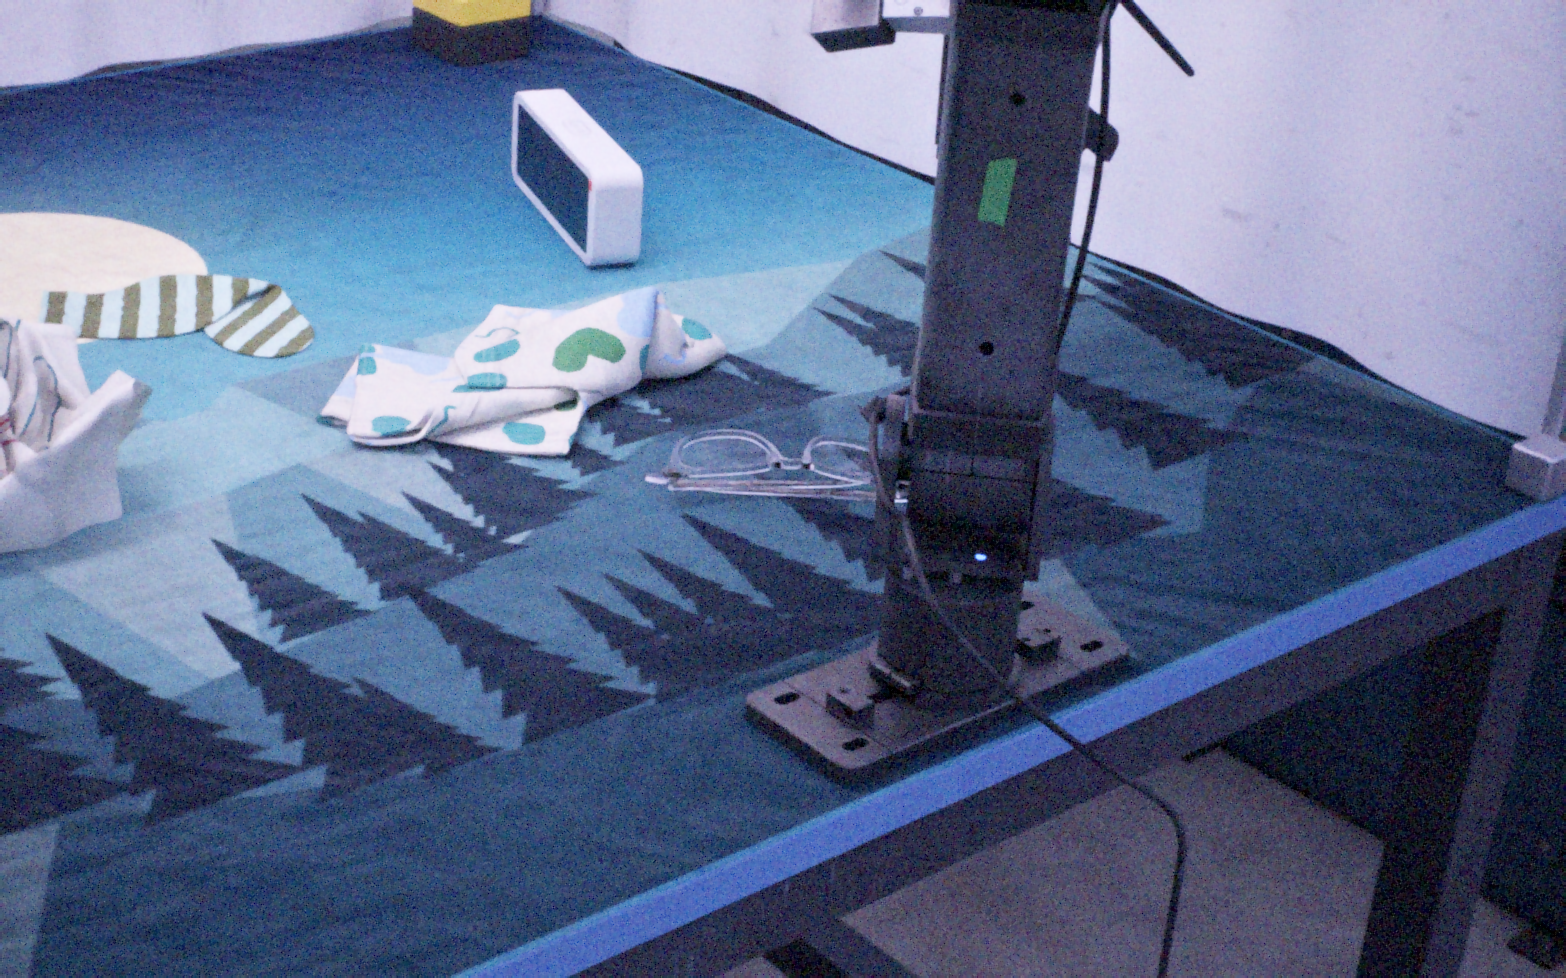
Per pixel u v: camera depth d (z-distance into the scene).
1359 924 2.561
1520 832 2.553
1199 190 1.670
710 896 1.076
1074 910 2.547
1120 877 2.604
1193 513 1.401
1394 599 1.369
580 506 1.357
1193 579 1.332
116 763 1.110
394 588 1.264
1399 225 1.555
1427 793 1.562
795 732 1.152
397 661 1.202
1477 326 1.522
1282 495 1.429
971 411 1.131
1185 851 1.128
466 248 1.671
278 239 1.662
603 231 1.638
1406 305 1.561
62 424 1.351
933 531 1.188
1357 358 1.610
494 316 1.564
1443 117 1.508
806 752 1.147
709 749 1.153
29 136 1.801
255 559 1.280
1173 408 1.524
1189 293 3.556
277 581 1.262
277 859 1.055
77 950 0.993
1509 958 2.527
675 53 2.041
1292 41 1.580
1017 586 1.166
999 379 1.123
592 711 1.175
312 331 1.530
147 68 1.953
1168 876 2.612
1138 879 2.603
